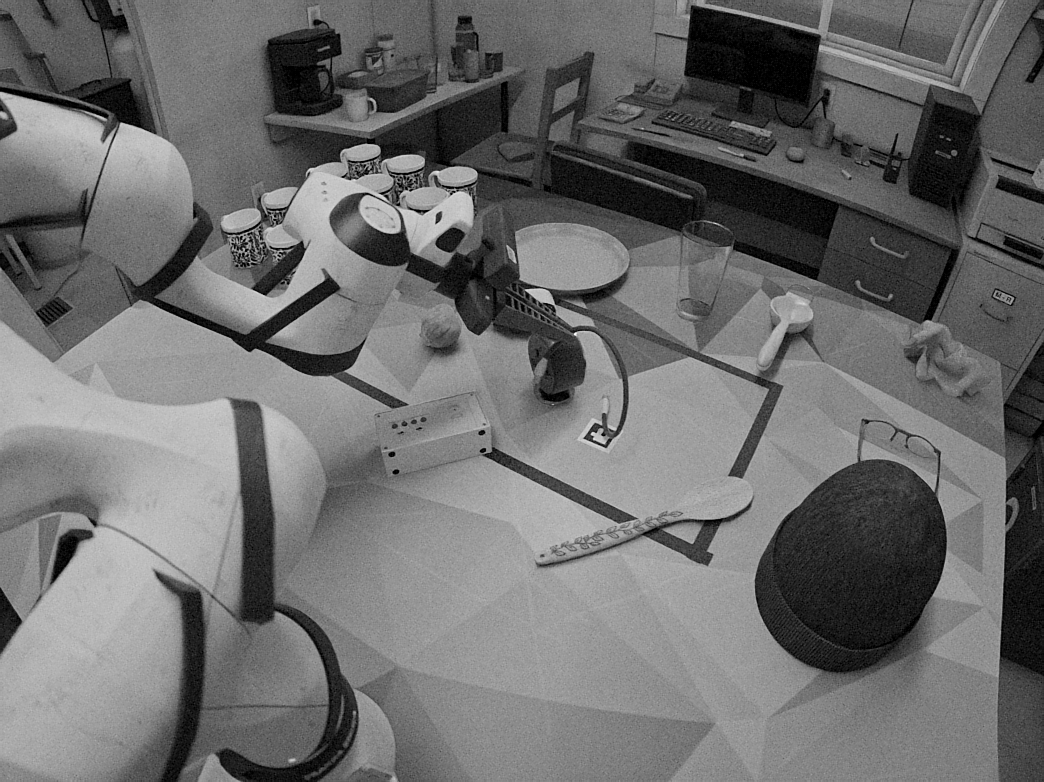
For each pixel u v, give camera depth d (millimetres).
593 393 895
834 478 579
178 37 1690
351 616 634
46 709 195
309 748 383
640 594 661
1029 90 1631
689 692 574
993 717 514
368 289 554
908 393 904
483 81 2430
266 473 305
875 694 551
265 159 2306
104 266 2808
